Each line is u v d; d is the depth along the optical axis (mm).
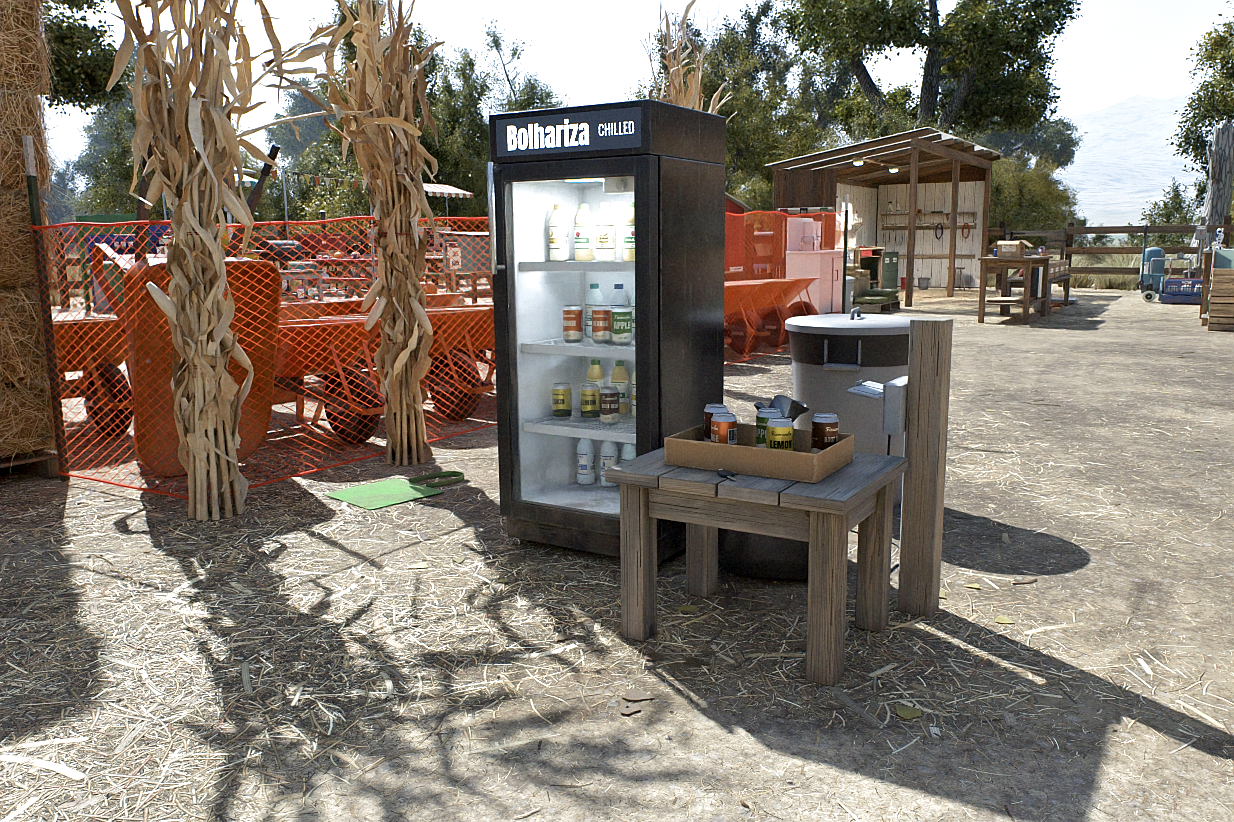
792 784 1816
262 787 1824
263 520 3596
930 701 2137
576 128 2849
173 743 1988
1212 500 3743
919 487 2571
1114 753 1914
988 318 12393
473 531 3433
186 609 2722
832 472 2337
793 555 2849
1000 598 2745
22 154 4024
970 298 16549
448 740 1990
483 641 2483
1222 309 10392
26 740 2006
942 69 49610
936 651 2396
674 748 1949
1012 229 40639
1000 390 6494
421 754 1936
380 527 3493
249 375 3694
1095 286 18822
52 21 29562
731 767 1877
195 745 1979
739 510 2293
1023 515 3565
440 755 1931
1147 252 17329
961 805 1744
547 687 2222
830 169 14998
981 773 1847
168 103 3434
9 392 4079
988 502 3745
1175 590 2794
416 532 3428
